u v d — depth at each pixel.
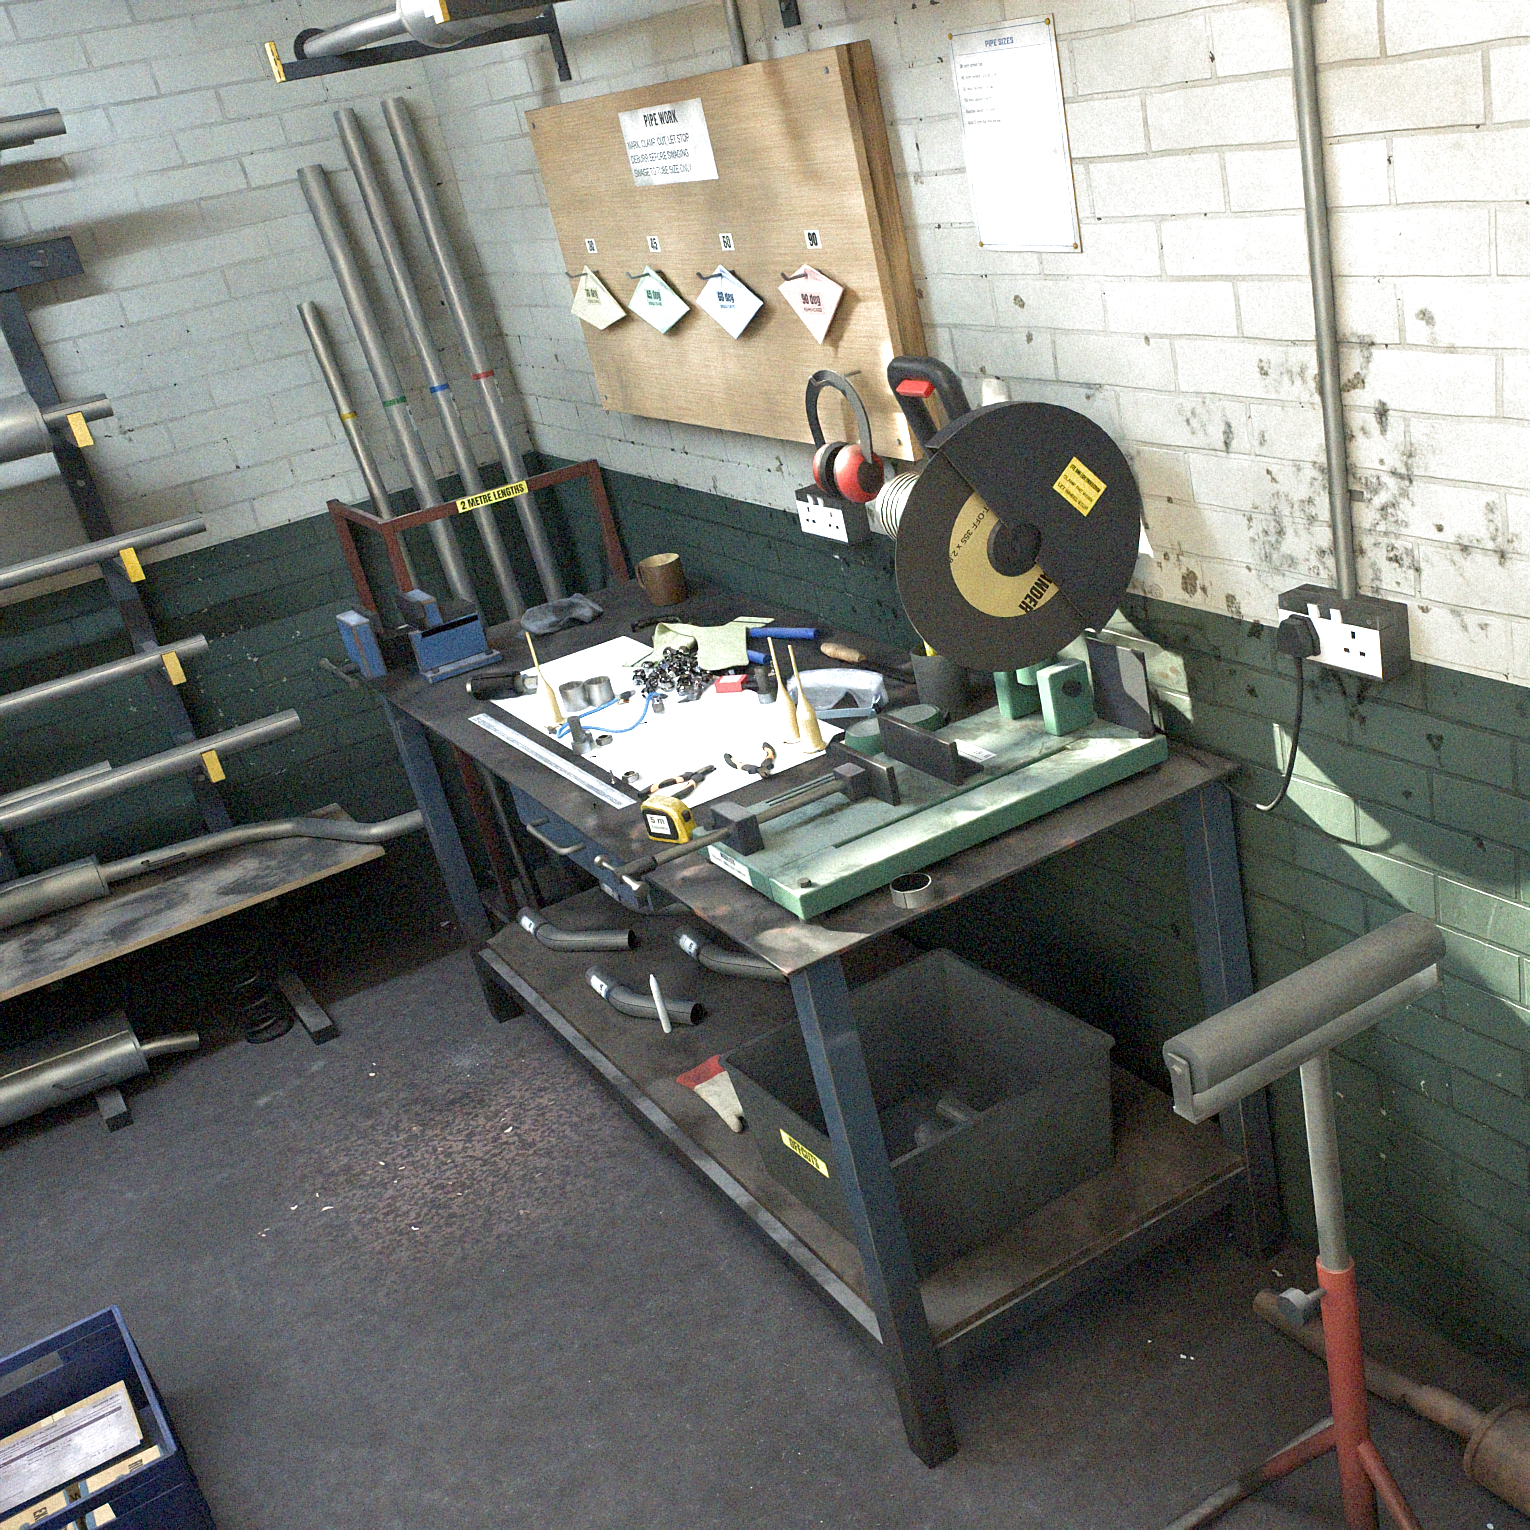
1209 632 2.142
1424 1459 2.138
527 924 3.510
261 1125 3.418
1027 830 2.114
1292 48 1.650
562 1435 2.461
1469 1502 2.067
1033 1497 2.198
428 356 3.715
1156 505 2.133
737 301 2.669
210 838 3.739
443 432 3.889
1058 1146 2.388
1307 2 1.624
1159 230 1.935
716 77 2.502
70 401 3.243
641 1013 3.106
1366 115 1.632
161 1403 2.597
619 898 3.551
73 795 3.371
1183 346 1.977
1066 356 2.168
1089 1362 2.398
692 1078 2.873
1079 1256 2.319
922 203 2.303
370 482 3.725
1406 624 1.844
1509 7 1.463
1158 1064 2.671
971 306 2.300
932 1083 2.744
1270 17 1.684
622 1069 2.974
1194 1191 2.404
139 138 3.414
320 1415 2.597
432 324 3.809
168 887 3.648
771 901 2.067
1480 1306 2.214
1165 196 1.905
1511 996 1.939
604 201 2.992
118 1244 3.124
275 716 3.549
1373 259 1.693
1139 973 2.611
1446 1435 2.165
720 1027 3.041
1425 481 1.748
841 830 2.107
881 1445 2.328
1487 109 1.519
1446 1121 2.125
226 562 3.726
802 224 2.459
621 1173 3.032
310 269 3.646
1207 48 1.768
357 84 3.592
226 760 3.845
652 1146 3.091
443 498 3.931
